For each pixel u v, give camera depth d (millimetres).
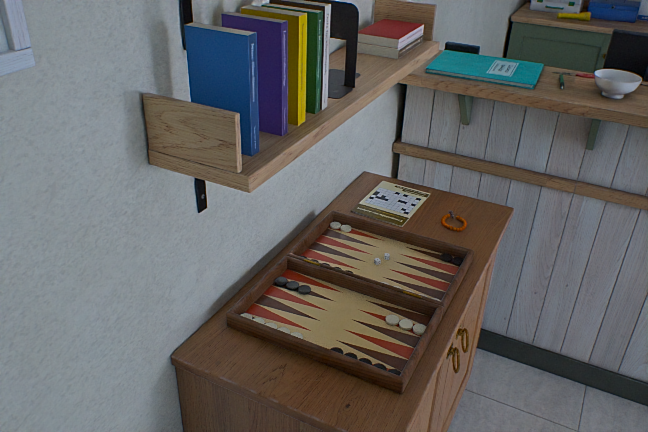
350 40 1176
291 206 1466
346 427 1014
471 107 1870
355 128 1711
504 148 1888
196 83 915
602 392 2095
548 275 2012
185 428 1258
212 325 1225
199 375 1131
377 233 1528
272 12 967
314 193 1570
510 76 1720
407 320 1237
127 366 1042
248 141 918
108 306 957
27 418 862
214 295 1245
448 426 1798
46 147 772
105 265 927
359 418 1031
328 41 1063
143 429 1136
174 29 930
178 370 1174
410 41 1469
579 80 1756
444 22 2240
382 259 1435
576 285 1981
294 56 984
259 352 1162
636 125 1545
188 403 1210
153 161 946
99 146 853
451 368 1510
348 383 1099
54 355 878
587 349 2067
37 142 757
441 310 1236
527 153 1862
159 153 932
